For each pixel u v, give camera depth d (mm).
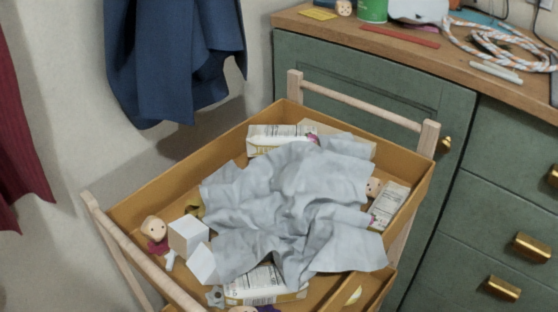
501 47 622
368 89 696
